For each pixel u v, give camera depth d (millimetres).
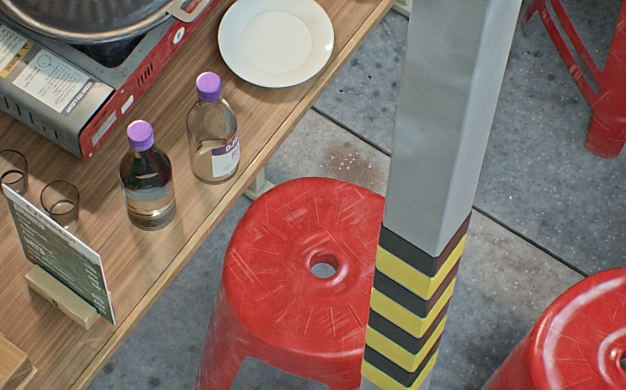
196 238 2133
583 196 2991
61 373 2050
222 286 2423
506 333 2872
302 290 2406
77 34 2124
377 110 3065
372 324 1716
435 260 1498
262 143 2195
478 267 2927
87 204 2153
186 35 2233
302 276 2419
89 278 1977
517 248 2944
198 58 2252
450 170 1342
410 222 1467
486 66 1219
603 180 3005
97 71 2139
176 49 2227
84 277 1988
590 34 3142
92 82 2127
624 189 2998
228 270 2419
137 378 2829
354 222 2458
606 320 2393
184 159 2183
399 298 1616
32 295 2095
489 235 2954
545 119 3060
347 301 2402
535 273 2923
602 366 2361
